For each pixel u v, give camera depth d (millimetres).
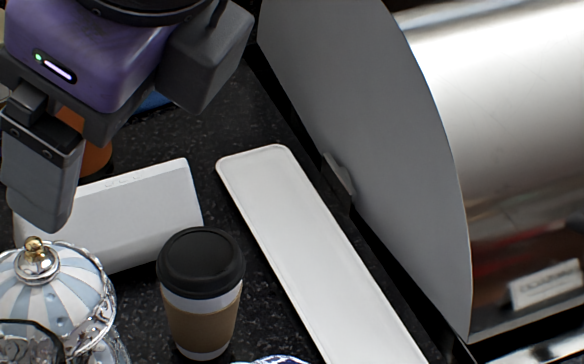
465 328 812
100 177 958
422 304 918
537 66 794
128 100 380
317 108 980
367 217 937
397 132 834
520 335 850
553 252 805
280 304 867
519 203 780
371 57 842
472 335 812
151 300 863
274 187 958
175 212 860
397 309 869
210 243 771
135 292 869
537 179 783
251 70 1092
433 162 789
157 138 1008
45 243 714
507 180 774
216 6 371
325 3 899
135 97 387
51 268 662
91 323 673
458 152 760
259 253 907
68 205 435
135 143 1001
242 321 852
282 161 983
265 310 862
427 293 861
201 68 375
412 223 852
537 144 783
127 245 847
